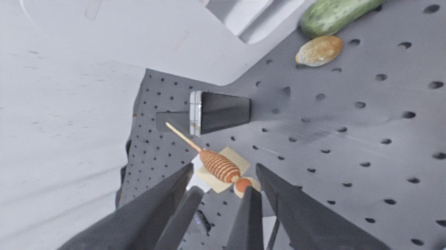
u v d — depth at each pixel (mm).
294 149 267
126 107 473
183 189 105
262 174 115
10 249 420
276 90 269
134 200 74
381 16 195
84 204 526
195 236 424
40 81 296
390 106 202
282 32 233
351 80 218
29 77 283
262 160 299
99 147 470
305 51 206
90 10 97
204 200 389
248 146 310
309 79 243
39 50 270
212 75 243
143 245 56
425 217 199
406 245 212
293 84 255
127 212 65
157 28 129
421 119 190
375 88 207
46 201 428
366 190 226
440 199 191
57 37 101
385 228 221
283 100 266
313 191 261
